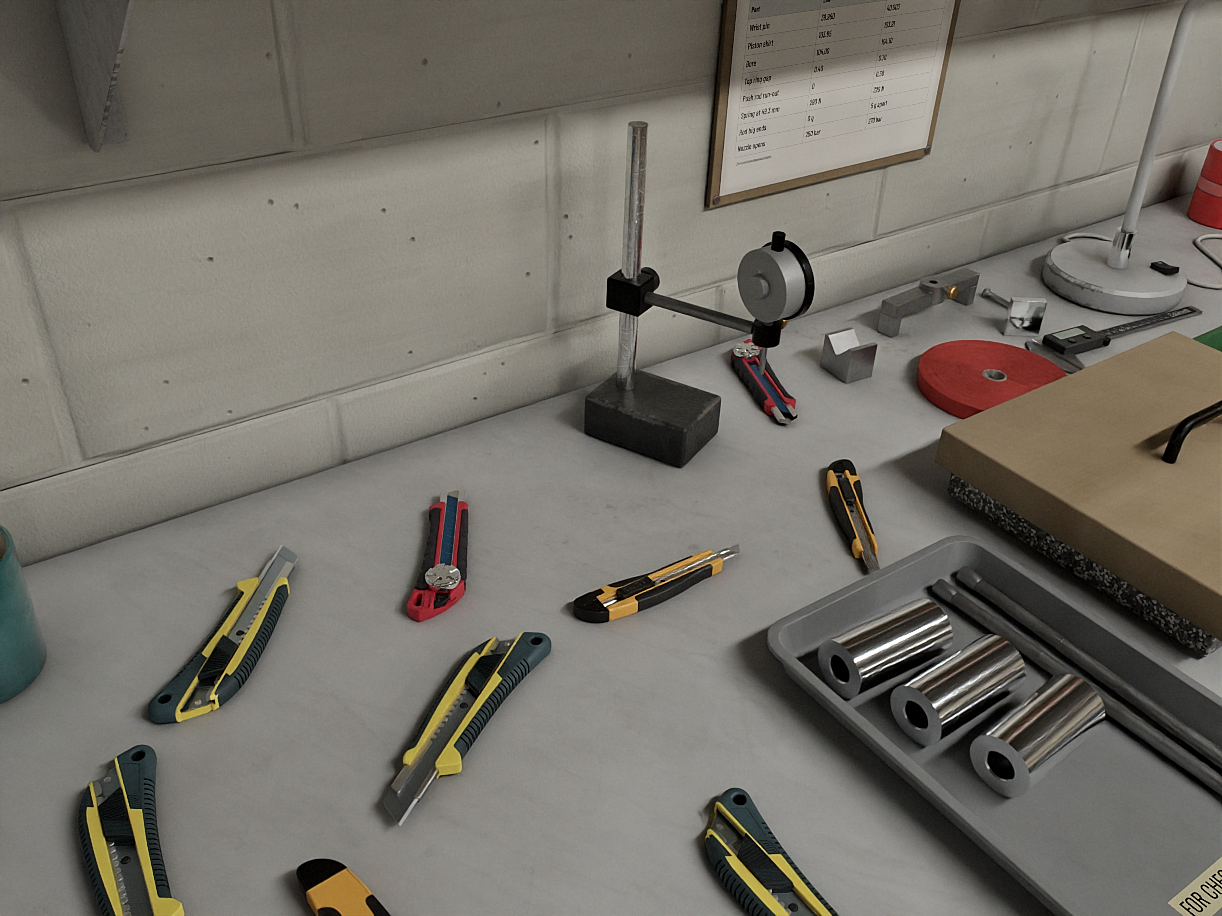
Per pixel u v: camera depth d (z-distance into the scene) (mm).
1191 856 629
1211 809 657
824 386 1060
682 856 622
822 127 1058
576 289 991
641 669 741
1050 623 776
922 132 1145
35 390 757
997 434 877
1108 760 686
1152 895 608
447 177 861
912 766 642
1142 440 876
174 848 616
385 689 719
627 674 737
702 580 819
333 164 802
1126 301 1195
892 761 663
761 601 802
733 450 964
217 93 732
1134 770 680
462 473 922
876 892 607
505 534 857
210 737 682
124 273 754
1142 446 869
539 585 808
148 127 718
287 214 800
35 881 596
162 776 656
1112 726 709
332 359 880
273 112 759
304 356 864
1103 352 1136
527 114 876
